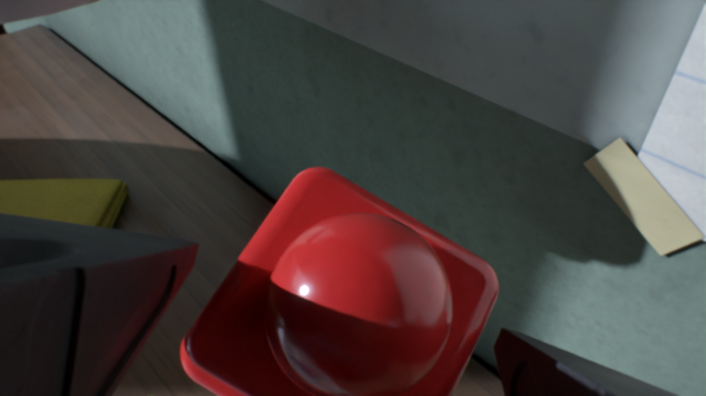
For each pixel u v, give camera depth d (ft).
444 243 0.338
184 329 0.992
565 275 0.701
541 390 0.278
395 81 0.758
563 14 0.528
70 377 0.190
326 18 0.802
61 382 0.188
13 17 0.443
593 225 0.628
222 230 1.187
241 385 0.288
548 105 0.592
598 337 0.713
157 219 1.218
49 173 1.354
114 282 0.205
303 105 0.975
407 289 0.248
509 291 0.803
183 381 0.913
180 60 1.290
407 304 0.246
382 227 0.268
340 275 0.246
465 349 0.317
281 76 0.981
